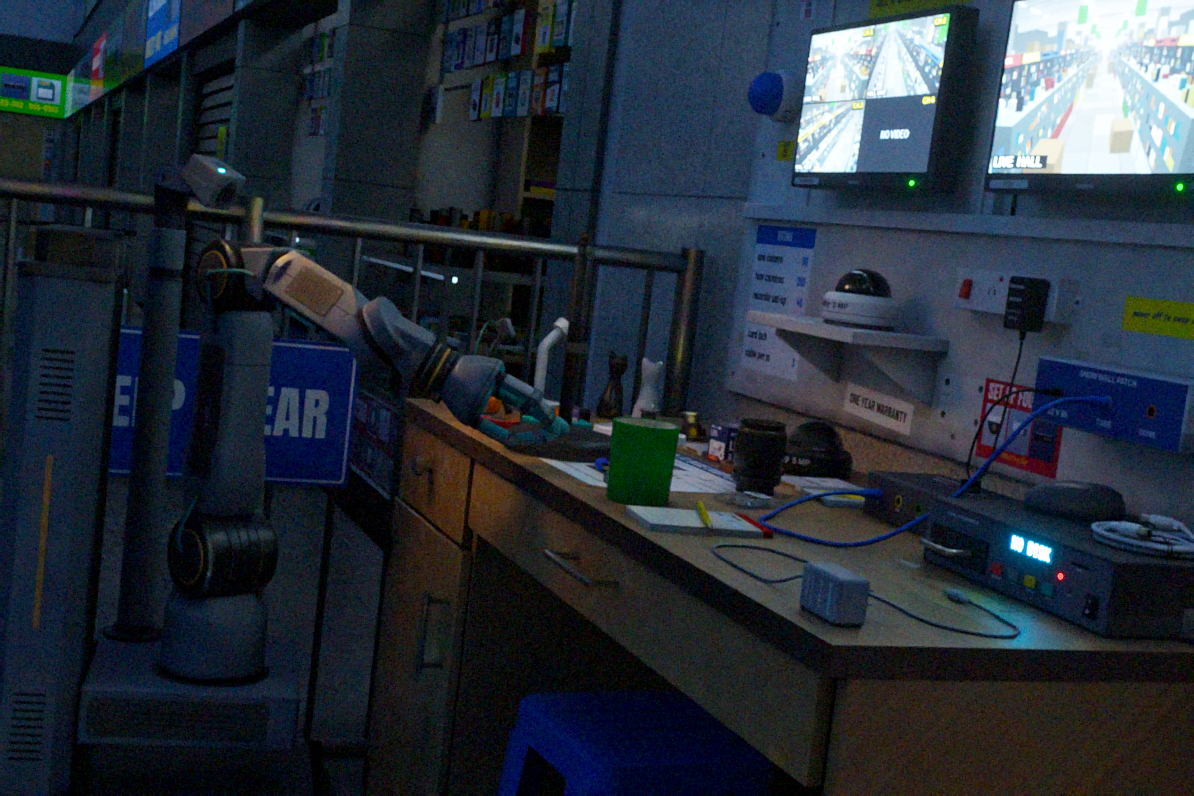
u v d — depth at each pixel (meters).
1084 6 1.836
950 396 2.150
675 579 1.552
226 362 2.170
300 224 2.643
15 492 2.059
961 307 2.090
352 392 2.707
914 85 2.161
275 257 2.110
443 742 2.276
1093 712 1.368
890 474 1.932
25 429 2.045
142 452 2.331
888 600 1.447
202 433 2.206
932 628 1.369
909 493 1.863
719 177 2.928
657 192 3.197
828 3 2.550
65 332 2.039
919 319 2.235
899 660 1.290
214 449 2.183
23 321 2.040
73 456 2.062
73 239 2.040
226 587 2.197
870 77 2.272
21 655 2.082
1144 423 1.663
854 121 2.305
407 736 2.445
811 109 2.430
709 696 1.476
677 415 2.930
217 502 2.187
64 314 2.036
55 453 2.057
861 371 2.372
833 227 2.481
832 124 2.365
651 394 2.606
